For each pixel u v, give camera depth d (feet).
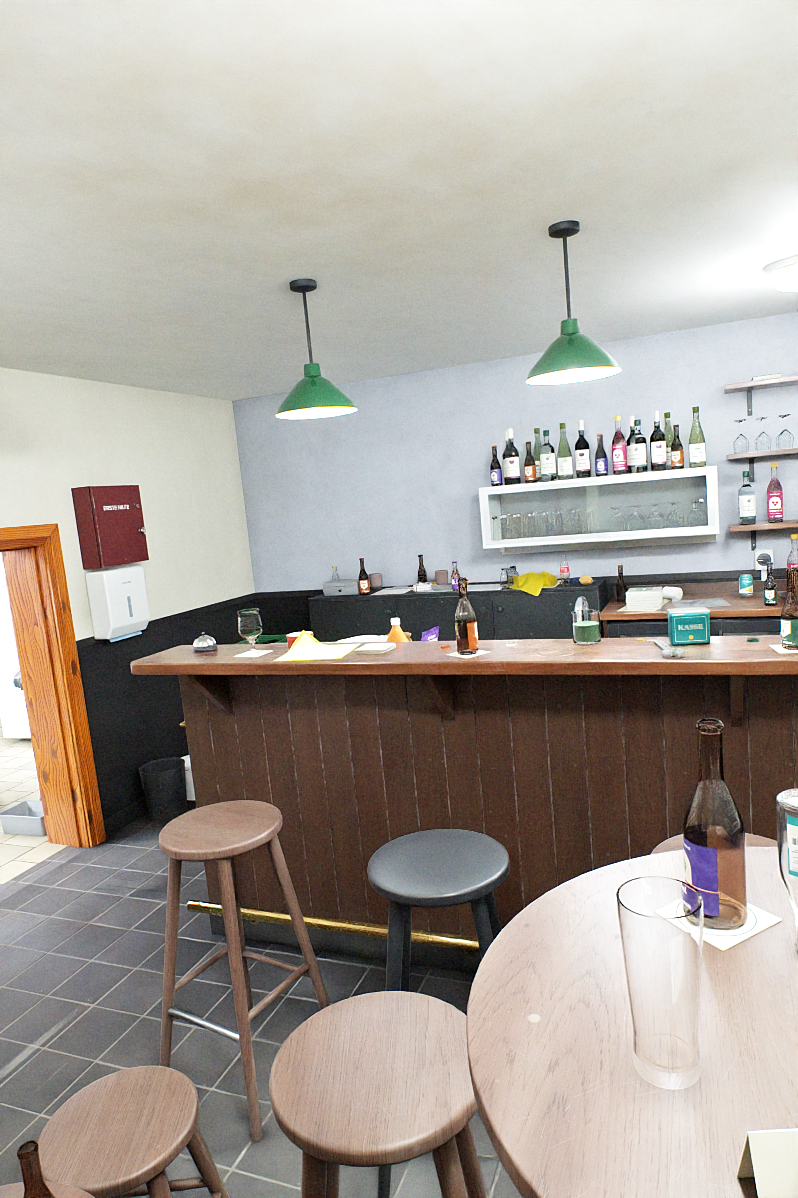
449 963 8.362
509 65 4.451
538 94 4.812
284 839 8.935
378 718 8.226
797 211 7.522
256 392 15.787
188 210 6.121
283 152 5.276
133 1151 4.533
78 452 12.532
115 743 13.079
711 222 7.615
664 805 7.259
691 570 13.771
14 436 11.388
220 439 16.187
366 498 15.849
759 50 4.538
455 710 7.883
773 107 5.280
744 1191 1.702
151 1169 4.418
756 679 6.783
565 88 4.769
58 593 11.986
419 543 15.583
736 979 2.409
